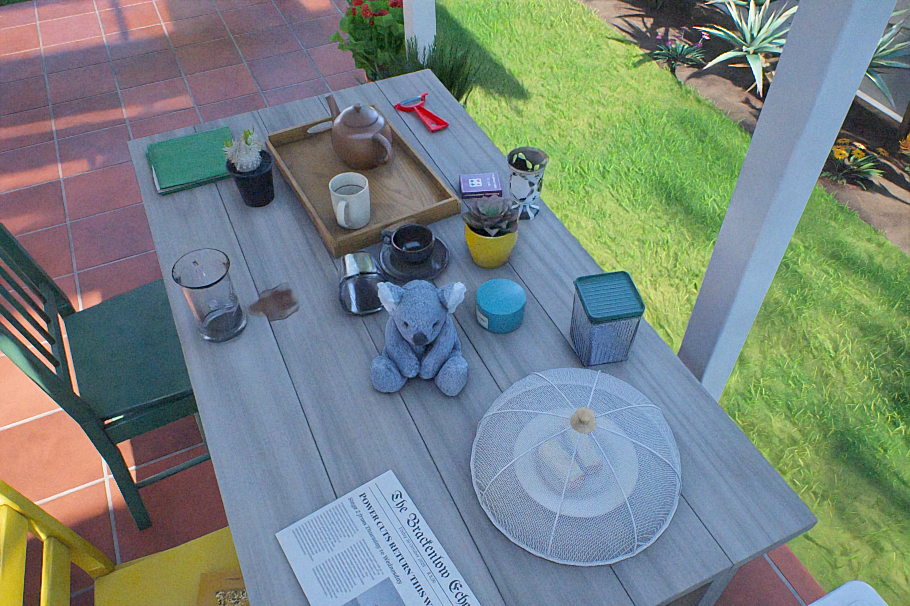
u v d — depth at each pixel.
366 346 1.334
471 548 1.069
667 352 1.320
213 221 1.578
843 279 2.499
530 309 1.395
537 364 1.303
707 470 1.155
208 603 1.292
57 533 1.219
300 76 3.444
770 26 2.944
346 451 1.183
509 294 1.340
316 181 1.659
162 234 1.550
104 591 1.330
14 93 3.355
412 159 1.714
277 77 3.439
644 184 2.865
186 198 1.632
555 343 1.336
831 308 2.407
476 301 1.339
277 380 1.282
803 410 2.131
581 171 2.926
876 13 1.056
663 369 1.294
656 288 2.475
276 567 1.052
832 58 1.085
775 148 1.242
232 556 1.374
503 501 1.121
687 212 2.741
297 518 1.104
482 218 1.390
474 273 1.463
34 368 1.390
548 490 1.117
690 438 1.196
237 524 1.098
